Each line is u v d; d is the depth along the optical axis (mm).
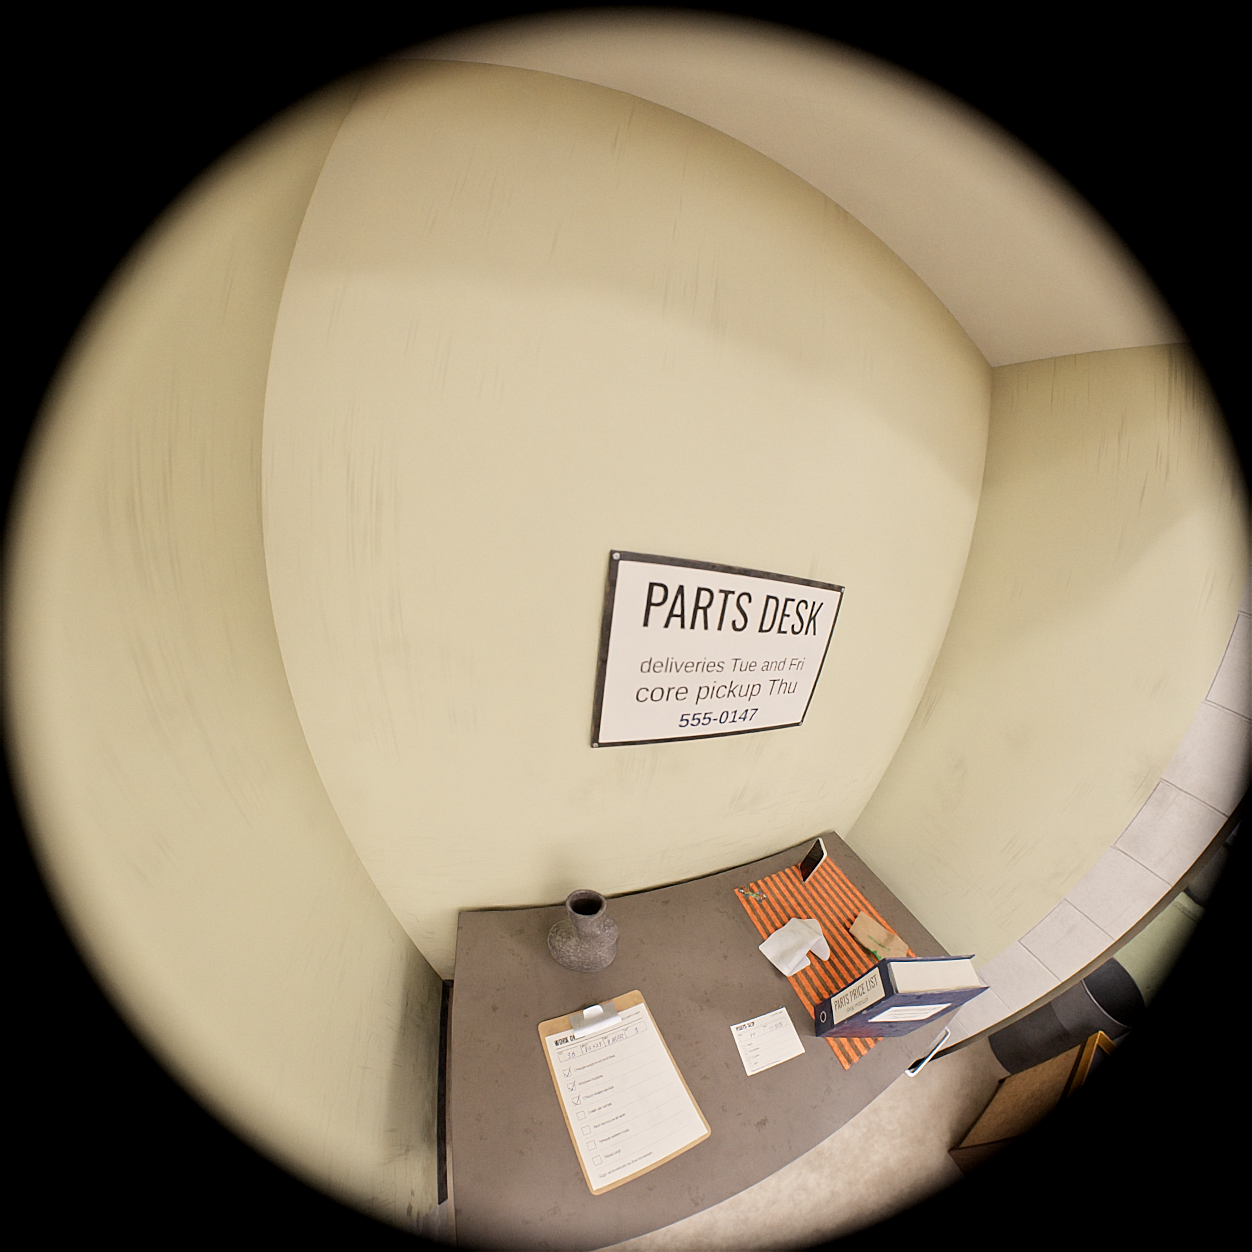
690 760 628
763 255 325
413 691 429
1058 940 307
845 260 347
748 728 625
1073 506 417
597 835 638
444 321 275
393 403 296
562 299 303
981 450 610
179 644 175
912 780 874
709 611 506
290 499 290
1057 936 313
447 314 273
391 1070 311
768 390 417
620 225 271
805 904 703
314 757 409
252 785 263
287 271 172
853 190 252
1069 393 351
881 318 406
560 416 363
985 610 683
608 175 231
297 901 289
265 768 293
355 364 261
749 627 539
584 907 504
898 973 318
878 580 621
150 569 137
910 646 753
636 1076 326
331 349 242
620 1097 289
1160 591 243
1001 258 228
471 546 390
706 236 299
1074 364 311
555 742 526
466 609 415
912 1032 328
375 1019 350
